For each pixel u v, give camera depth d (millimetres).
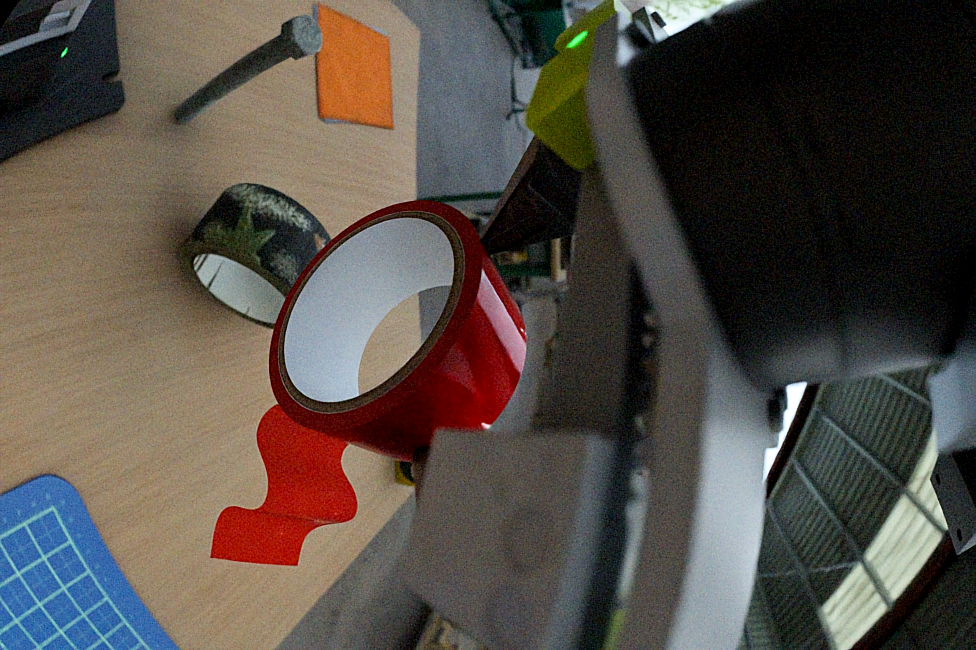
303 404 94
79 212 107
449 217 108
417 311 558
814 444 5623
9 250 64
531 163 92
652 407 7631
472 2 2490
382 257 136
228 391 243
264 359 281
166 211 173
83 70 70
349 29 301
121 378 151
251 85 213
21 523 60
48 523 80
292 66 248
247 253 167
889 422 3556
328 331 134
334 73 303
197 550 194
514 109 4061
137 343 163
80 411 119
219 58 172
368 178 403
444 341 87
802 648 3364
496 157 3582
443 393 91
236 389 251
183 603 167
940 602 1315
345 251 126
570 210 104
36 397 88
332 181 343
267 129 245
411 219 116
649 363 8585
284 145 269
